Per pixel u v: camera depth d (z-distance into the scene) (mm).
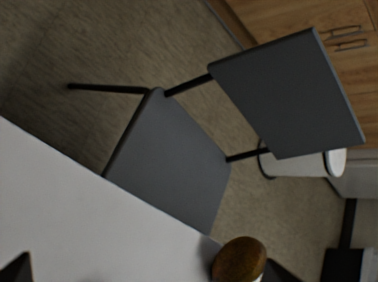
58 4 1193
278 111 860
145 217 468
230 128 1893
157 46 1533
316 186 2693
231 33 1942
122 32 1396
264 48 723
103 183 423
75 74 1235
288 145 954
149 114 864
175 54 1613
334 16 1535
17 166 347
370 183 2598
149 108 865
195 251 536
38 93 1130
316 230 2670
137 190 825
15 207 343
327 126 861
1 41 1043
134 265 449
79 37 1252
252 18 1710
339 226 3053
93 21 1298
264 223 2104
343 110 805
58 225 377
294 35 684
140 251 458
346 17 1517
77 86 1168
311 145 932
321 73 737
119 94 1373
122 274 434
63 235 380
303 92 792
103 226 419
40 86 1136
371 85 1849
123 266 436
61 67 1195
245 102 861
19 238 343
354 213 3090
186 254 521
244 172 1970
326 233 2821
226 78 813
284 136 929
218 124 1819
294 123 880
